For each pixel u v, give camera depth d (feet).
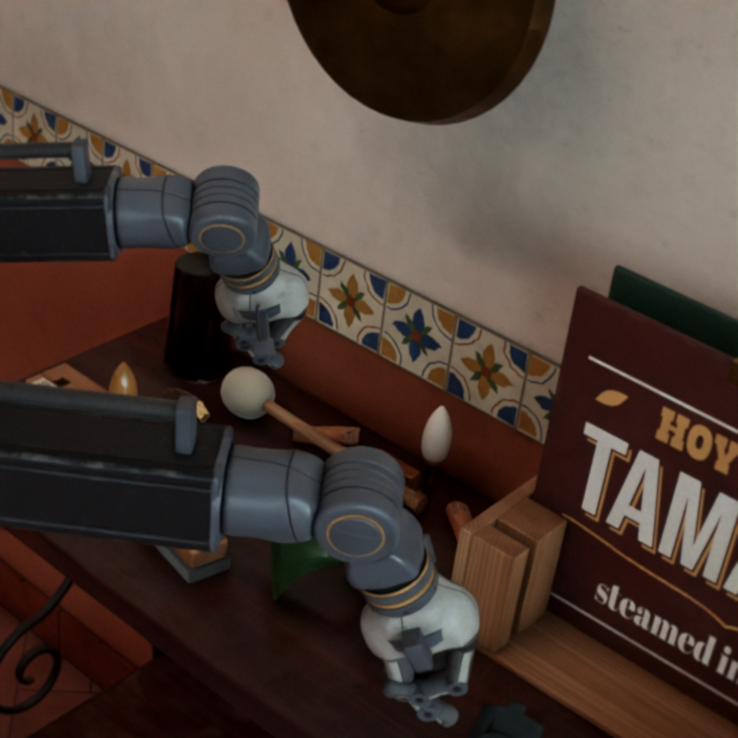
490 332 5.039
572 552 4.583
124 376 5.069
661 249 4.453
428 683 3.775
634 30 4.236
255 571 4.814
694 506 4.189
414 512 5.125
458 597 3.592
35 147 4.198
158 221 4.220
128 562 4.781
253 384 5.469
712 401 4.016
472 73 4.160
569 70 4.444
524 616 4.608
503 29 4.029
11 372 7.350
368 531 3.320
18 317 7.116
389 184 5.128
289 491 3.324
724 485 4.089
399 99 4.382
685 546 4.263
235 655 4.459
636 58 4.267
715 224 4.289
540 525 4.492
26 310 7.043
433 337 5.232
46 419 3.419
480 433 5.261
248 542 4.941
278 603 4.690
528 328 4.933
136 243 4.282
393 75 4.364
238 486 3.326
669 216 4.390
